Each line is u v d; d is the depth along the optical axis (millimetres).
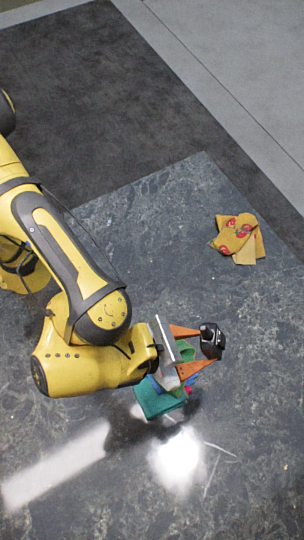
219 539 978
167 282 1311
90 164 2551
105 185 2468
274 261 1340
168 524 994
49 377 636
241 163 2533
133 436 1092
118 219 1432
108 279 628
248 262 1338
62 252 606
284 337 1216
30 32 3220
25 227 600
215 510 1007
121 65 3007
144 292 1295
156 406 1109
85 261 621
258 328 1231
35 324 1250
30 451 1079
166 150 2596
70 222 1430
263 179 2469
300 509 1004
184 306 1270
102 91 2874
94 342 612
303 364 1176
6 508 1017
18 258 1157
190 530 988
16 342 1223
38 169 2539
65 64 3024
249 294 1285
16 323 1252
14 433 1101
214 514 1003
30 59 3059
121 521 999
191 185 1499
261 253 1347
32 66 3019
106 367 685
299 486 1028
